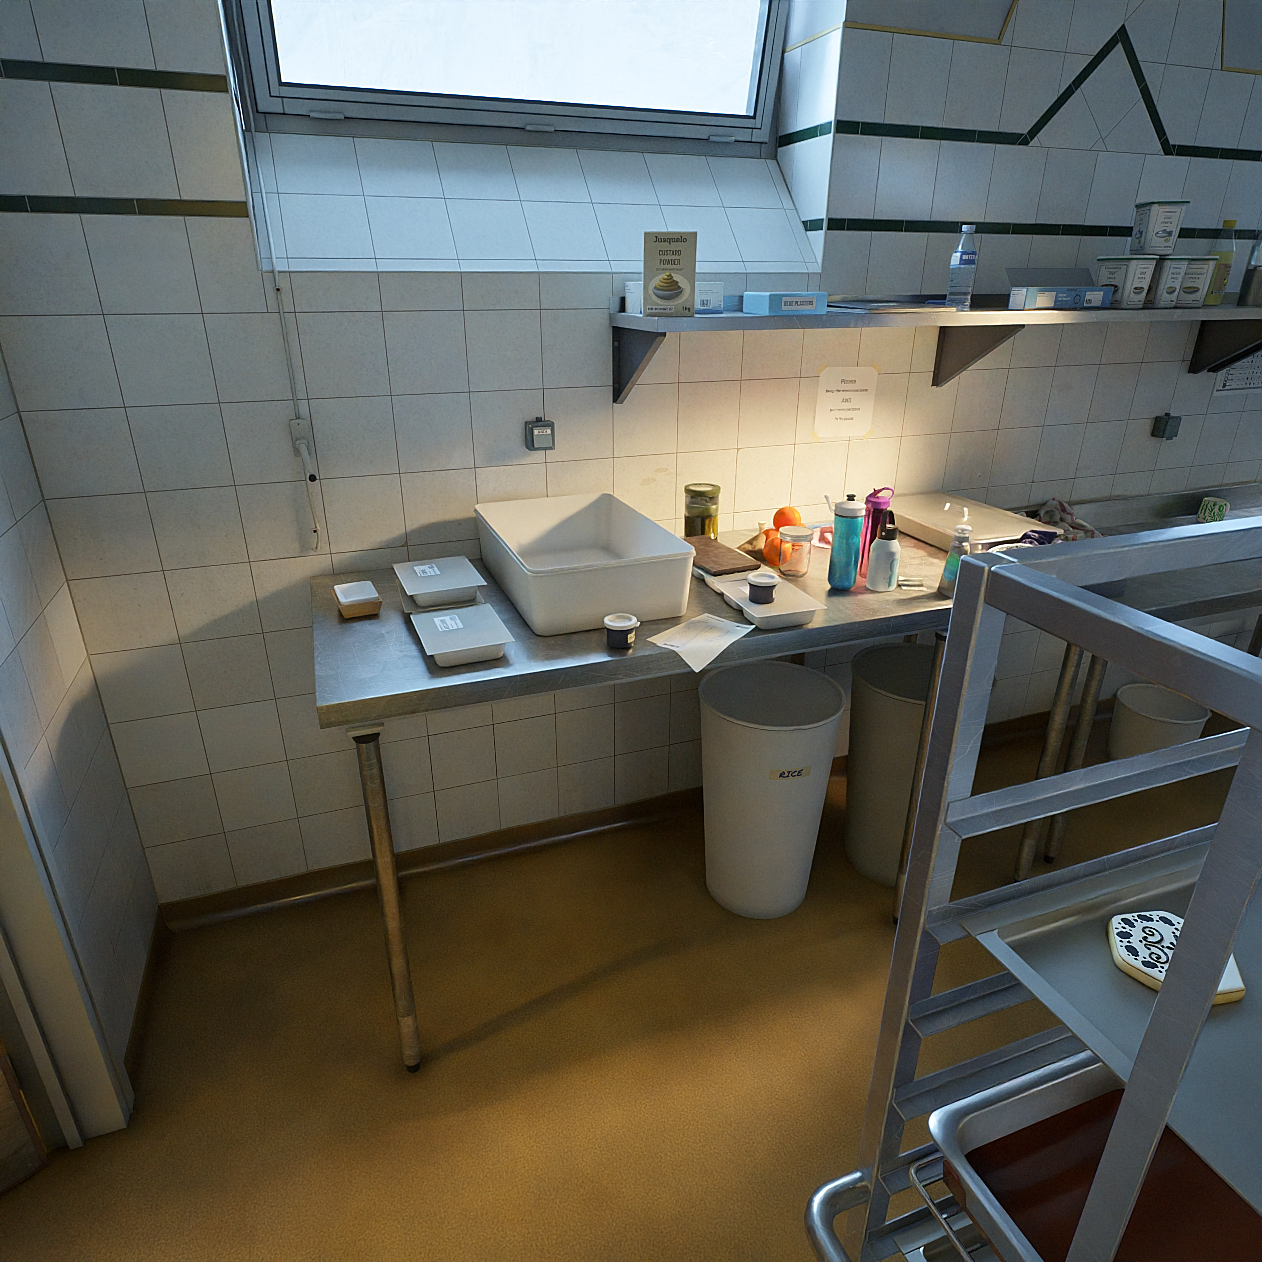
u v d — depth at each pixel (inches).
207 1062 78.66
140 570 79.92
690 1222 65.31
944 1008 25.94
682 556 71.93
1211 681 14.95
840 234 92.05
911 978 24.94
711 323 76.78
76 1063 68.51
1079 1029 20.66
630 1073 77.57
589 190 88.34
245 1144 71.20
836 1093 75.66
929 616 76.71
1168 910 25.55
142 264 70.97
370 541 86.59
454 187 83.62
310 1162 69.75
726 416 95.48
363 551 86.72
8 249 67.49
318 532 83.75
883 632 75.46
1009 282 102.08
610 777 109.13
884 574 79.97
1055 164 98.17
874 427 103.10
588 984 87.36
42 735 66.79
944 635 79.68
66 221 68.12
